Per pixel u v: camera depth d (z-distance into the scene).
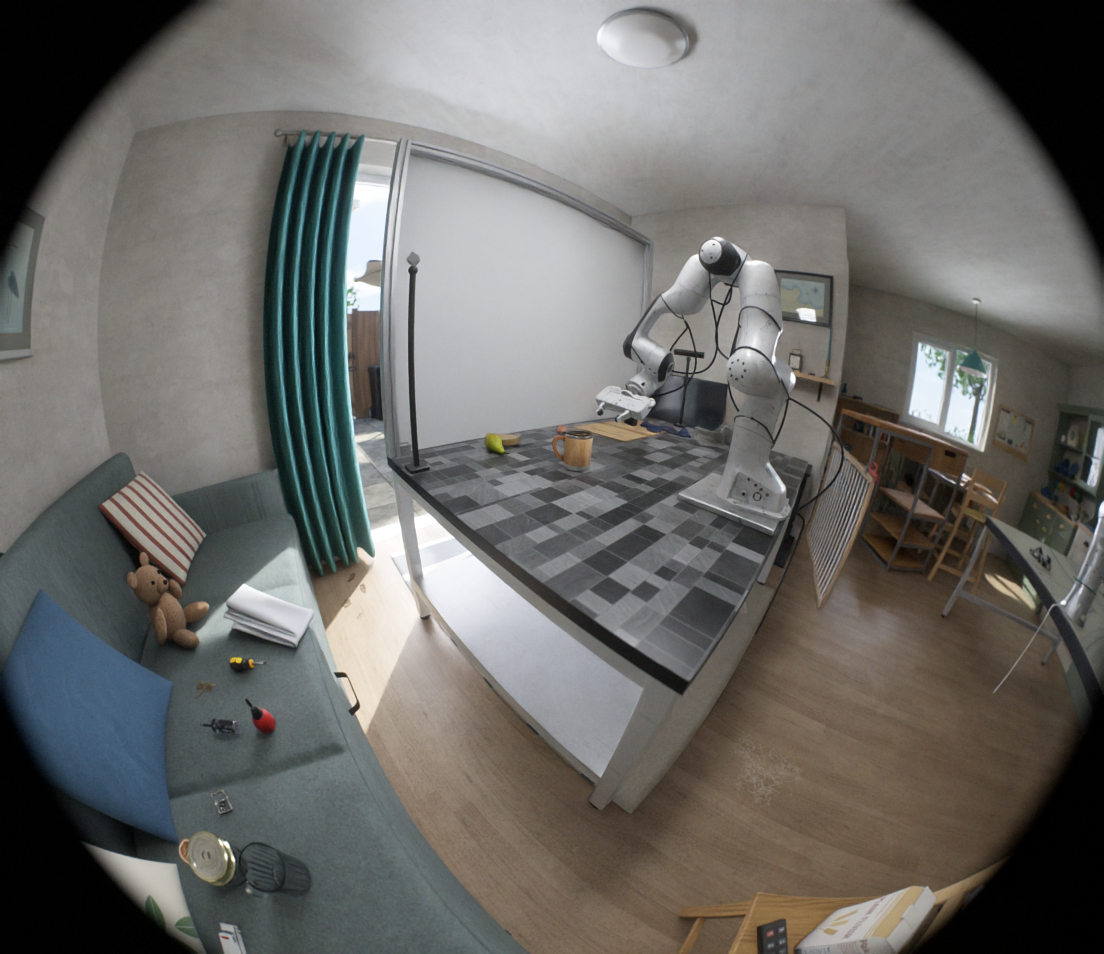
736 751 0.732
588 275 1.413
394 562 1.622
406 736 0.777
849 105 0.370
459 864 0.430
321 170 0.800
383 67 0.535
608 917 0.302
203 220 0.589
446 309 1.026
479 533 0.636
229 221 0.688
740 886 0.309
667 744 0.795
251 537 0.935
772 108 0.634
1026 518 0.899
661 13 0.307
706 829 0.507
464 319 1.085
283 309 1.029
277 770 0.303
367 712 0.824
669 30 0.371
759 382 0.640
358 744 0.478
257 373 1.059
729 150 1.084
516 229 1.082
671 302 0.859
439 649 1.144
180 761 0.189
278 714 0.403
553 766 0.744
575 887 0.391
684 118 0.922
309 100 0.566
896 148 0.413
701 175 1.438
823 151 0.752
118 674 0.170
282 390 1.052
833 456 1.719
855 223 1.235
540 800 0.638
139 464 0.695
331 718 0.453
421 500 0.881
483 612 1.061
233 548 0.846
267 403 1.073
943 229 0.652
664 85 0.715
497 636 0.965
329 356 1.277
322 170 0.796
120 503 0.429
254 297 0.930
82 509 0.260
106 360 0.447
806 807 0.468
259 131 0.537
